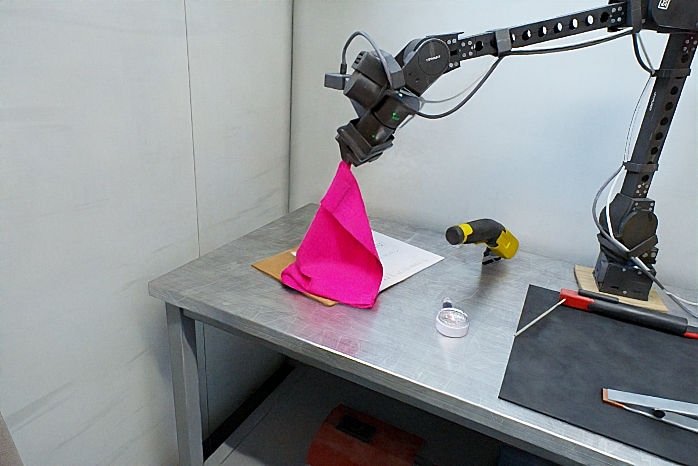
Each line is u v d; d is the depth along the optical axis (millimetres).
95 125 825
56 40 734
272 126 1306
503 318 859
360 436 1202
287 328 779
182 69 972
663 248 1043
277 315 814
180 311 908
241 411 1506
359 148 779
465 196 1210
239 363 1434
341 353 727
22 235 755
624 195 908
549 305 910
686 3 738
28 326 799
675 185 996
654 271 915
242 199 1258
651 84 961
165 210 1018
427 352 745
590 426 614
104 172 862
